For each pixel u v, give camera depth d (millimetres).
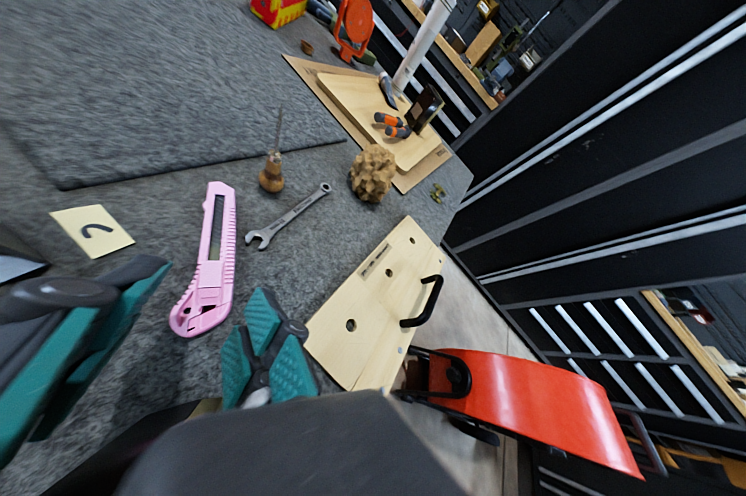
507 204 1343
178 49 237
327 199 268
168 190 170
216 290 145
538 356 1983
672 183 903
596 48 832
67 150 142
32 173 131
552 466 1077
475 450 1115
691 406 1345
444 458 998
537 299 1580
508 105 1081
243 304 162
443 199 480
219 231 168
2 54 145
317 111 341
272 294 119
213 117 221
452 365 758
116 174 151
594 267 1245
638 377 1445
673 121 819
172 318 129
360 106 420
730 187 823
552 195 1177
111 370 114
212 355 139
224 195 183
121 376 114
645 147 893
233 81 263
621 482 901
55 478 92
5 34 152
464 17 1298
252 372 93
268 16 380
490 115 1147
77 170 140
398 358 208
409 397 988
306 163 277
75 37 179
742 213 839
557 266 1344
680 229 961
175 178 177
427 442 987
